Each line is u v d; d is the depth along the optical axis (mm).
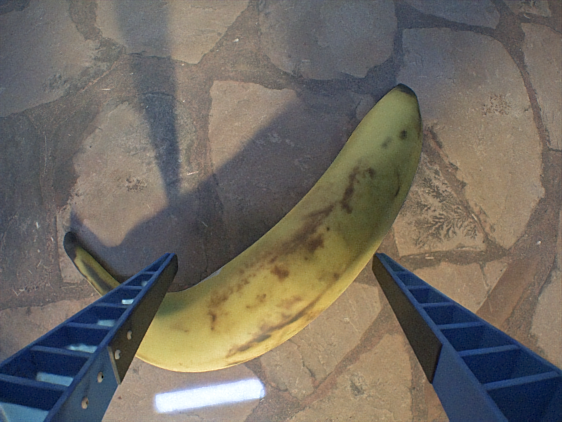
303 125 173
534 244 161
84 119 176
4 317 160
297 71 177
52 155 173
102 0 188
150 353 129
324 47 179
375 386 153
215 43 181
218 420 152
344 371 154
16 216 168
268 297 123
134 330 98
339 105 174
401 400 151
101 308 101
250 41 181
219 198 168
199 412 152
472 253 161
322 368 155
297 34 181
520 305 157
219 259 163
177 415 152
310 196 135
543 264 160
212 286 130
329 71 177
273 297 123
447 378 79
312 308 128
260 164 170
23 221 168
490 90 174
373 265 148
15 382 63
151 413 152
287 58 179
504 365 79
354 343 156
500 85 175
